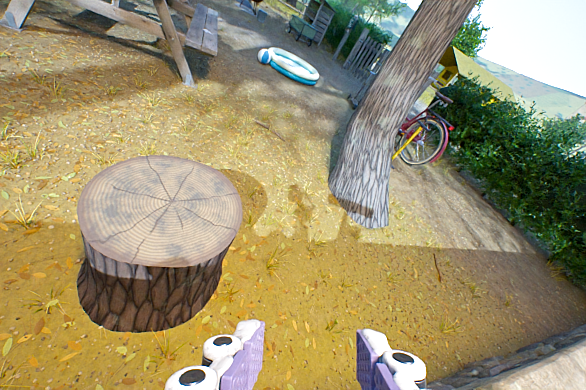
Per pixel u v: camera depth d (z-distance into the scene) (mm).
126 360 779
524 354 1283
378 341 103
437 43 1505
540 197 3294
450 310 1637
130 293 707
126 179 743
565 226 2995
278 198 1673
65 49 1804
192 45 1900
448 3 1442
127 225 646
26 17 1709
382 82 1628
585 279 2794
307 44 7359
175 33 1945
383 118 1681
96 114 1481
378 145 1715
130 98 1735
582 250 2922
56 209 1004
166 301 777
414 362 87
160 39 2704
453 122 4570
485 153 3853
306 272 1335
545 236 3135
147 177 783
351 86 5708
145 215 688
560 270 2937
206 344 92
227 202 859
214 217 788
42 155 1144
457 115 4357
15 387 650
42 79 1486
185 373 72
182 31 3222
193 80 2270
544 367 582
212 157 1676
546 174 3203
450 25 1478
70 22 2107
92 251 595
